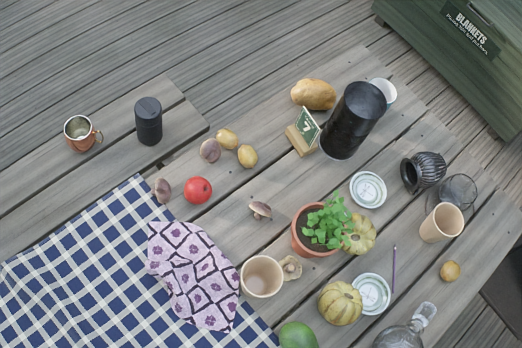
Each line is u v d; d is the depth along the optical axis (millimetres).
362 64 1293
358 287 1004
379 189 1115
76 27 2101
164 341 896
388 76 1292
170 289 940
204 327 918
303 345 877
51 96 1923
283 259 999
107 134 1397
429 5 2073
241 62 2156
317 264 1022
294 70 2187
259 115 1162
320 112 1196
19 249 1203
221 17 2260
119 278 935
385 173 1151
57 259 926
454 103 2281
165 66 2080
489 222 1143
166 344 894
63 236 950
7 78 1926
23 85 1924
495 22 1822
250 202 1060
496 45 1895
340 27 2364
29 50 2006
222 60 2144
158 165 1488
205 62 2124
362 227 976
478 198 1168
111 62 2045
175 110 1471
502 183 2123
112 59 2053
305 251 933
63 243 943
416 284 1039
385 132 1205
